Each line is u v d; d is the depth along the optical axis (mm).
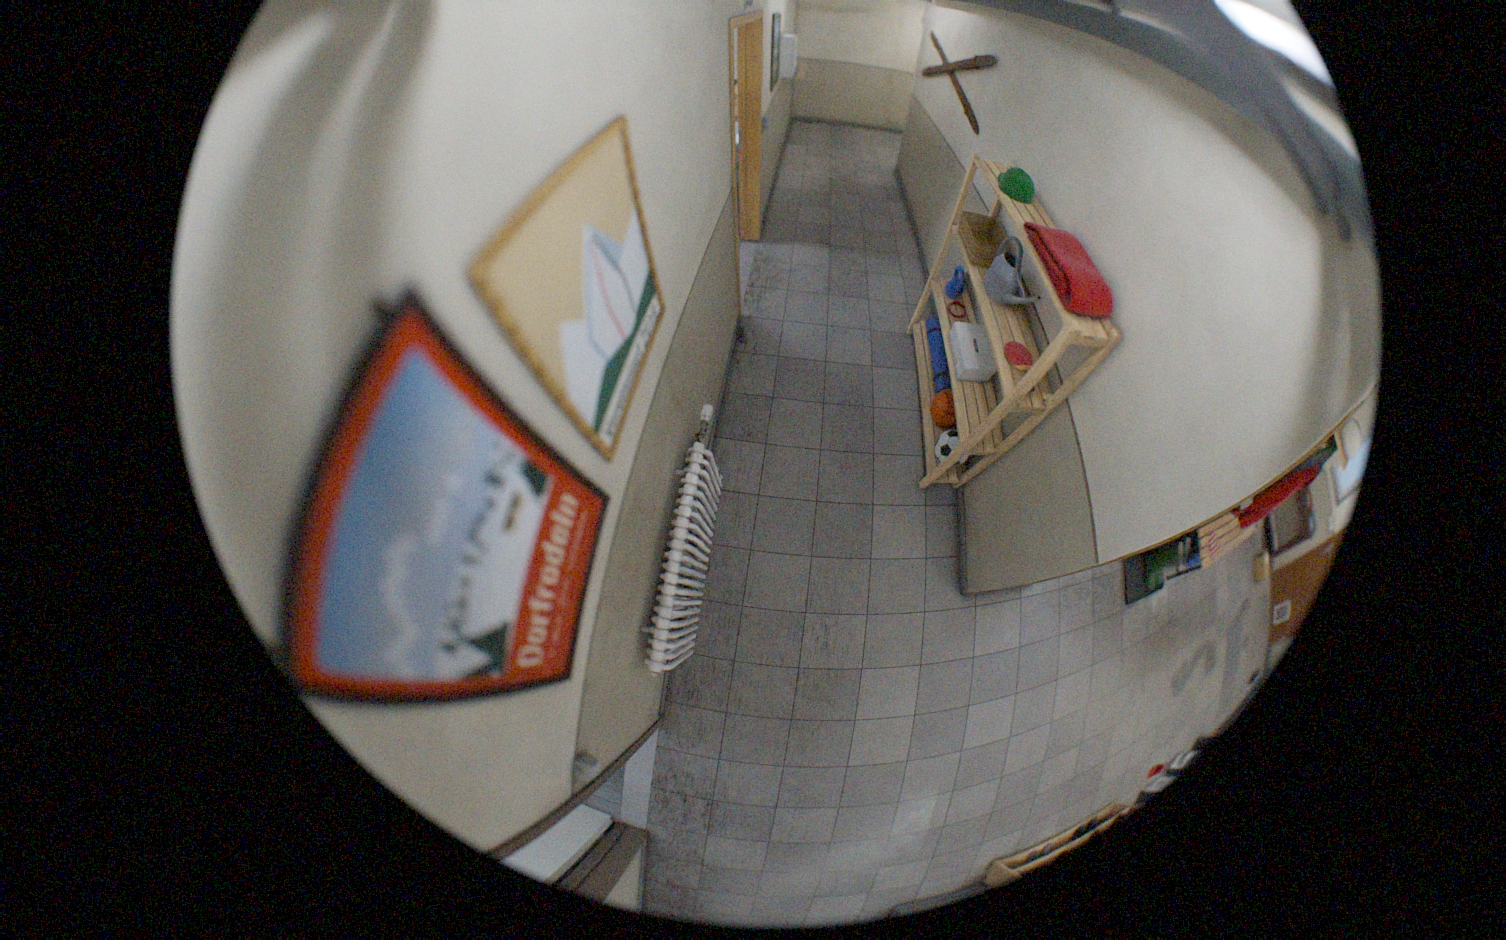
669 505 1429
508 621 388
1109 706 768
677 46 912
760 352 2701
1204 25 80
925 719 1105
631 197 854
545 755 310
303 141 101
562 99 505
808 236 3592
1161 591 1234
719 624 1537
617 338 884
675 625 1044
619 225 818
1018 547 1268
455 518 335
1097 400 1014
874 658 1404
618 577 897
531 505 522
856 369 2629
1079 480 1015
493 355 455
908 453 2219
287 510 86
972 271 1785
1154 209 744
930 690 1232
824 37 4616
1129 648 1036
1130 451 790
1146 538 599
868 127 5685
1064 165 1250
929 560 1766
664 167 1041
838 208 3946
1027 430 1424
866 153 4976
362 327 221
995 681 1194
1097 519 852
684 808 689
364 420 212
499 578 399
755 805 748
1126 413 848
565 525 629
